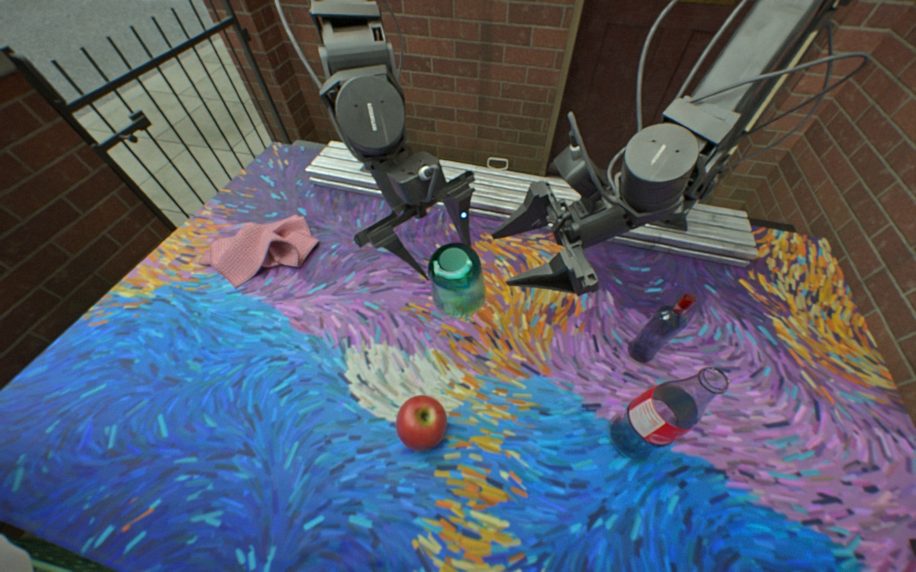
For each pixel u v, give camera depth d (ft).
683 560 1.313
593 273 1.215
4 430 1.588
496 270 2.153
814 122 4.690
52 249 3.314
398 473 1.486
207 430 1.590
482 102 5.588
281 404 1.660
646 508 1.412
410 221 2.413
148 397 1.680
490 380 1.732
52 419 1.618
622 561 1.311
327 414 1.633
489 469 1.496
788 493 1.444
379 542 1.345
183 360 1.794
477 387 1.711
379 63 1.169
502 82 5.276
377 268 2.162
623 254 2.234
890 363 3.212
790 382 1.728
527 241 2.301
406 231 2.355
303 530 1.367
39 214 3.178
